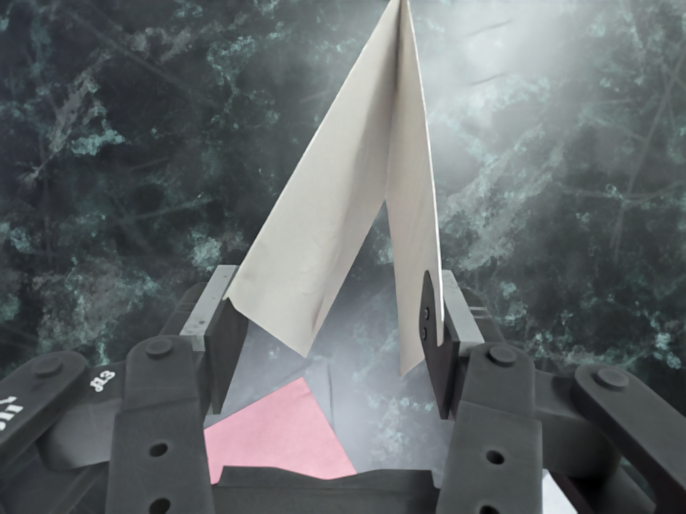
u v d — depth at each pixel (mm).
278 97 483
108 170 483
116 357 493
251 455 500
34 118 479
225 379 111
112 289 489
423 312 131
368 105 156
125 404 77
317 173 136
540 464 61
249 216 488
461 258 495
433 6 481
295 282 165
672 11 486
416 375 501
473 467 61
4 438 70
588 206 495
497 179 491
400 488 66
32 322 490
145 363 86
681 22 487
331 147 138
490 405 78
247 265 115
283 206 121
